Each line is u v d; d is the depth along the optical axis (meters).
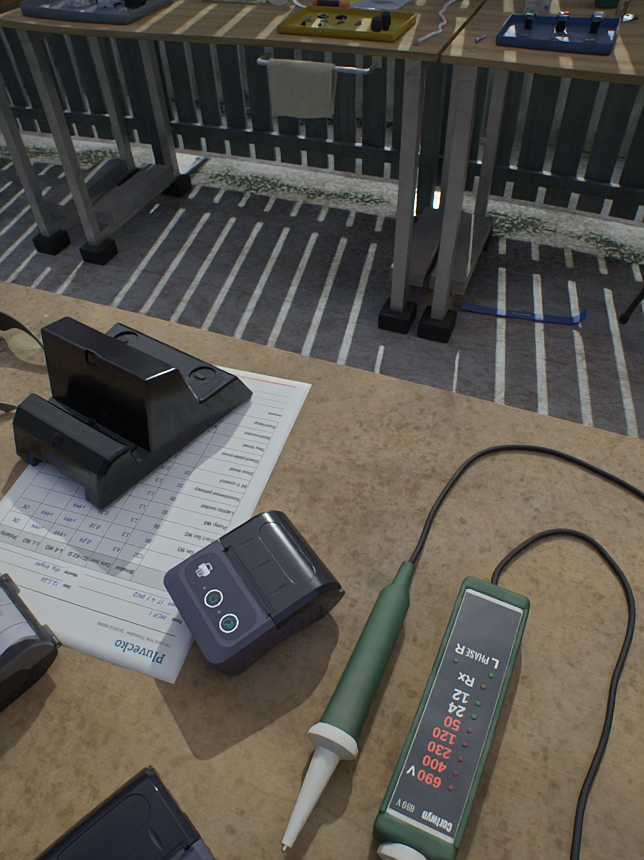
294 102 1.435
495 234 2.265
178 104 2.500
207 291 2.096
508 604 0.393
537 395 1.698
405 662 0.400
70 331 0.505
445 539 0.460
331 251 2.232
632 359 1.781
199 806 0.347
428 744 0.339
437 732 0.343
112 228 2.252
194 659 0.407
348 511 0.481
